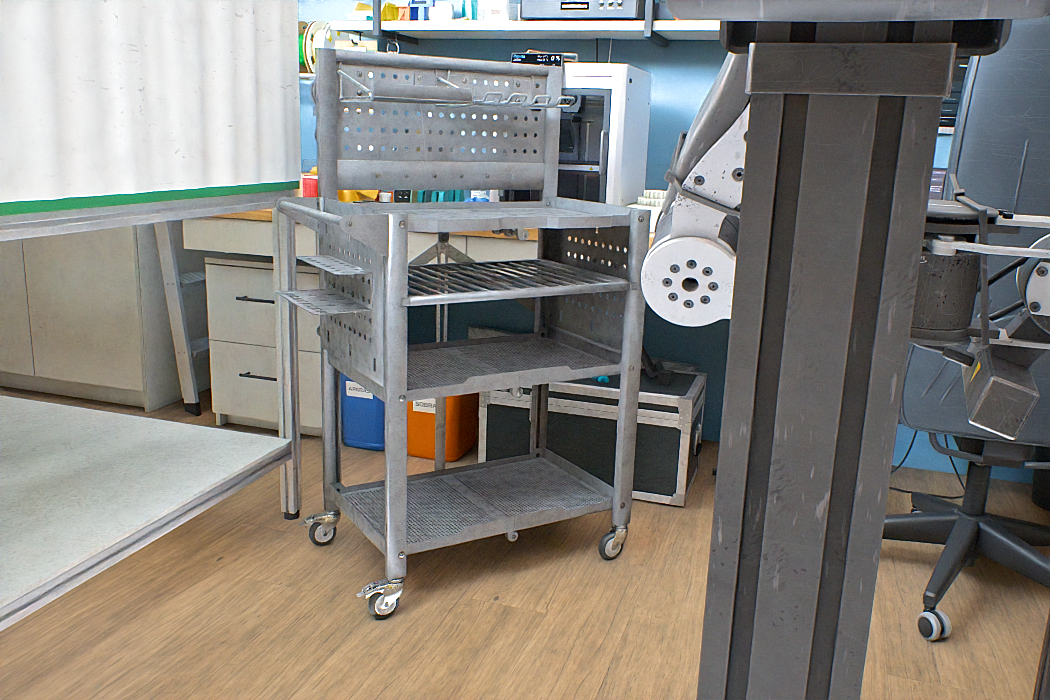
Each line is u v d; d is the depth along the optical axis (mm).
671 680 1812
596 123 2886
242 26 2004
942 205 531
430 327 3500
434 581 2173
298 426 2445
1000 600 2180
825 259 312
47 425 2463
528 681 1792
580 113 2775
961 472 3006
